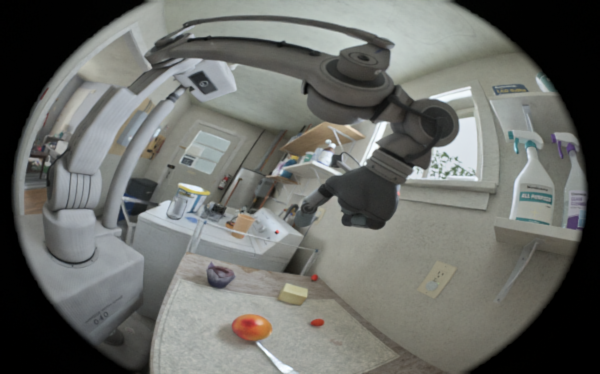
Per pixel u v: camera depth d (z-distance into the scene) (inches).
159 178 90.66
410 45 17.23
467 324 4.84
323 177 45.02
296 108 69.29
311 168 38.45
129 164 12.22
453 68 16.65
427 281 12.24
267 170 115.83
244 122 106.41
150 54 4.35
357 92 4.79
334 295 20.69
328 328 11.68
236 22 19.08
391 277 16.43
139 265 10.82
